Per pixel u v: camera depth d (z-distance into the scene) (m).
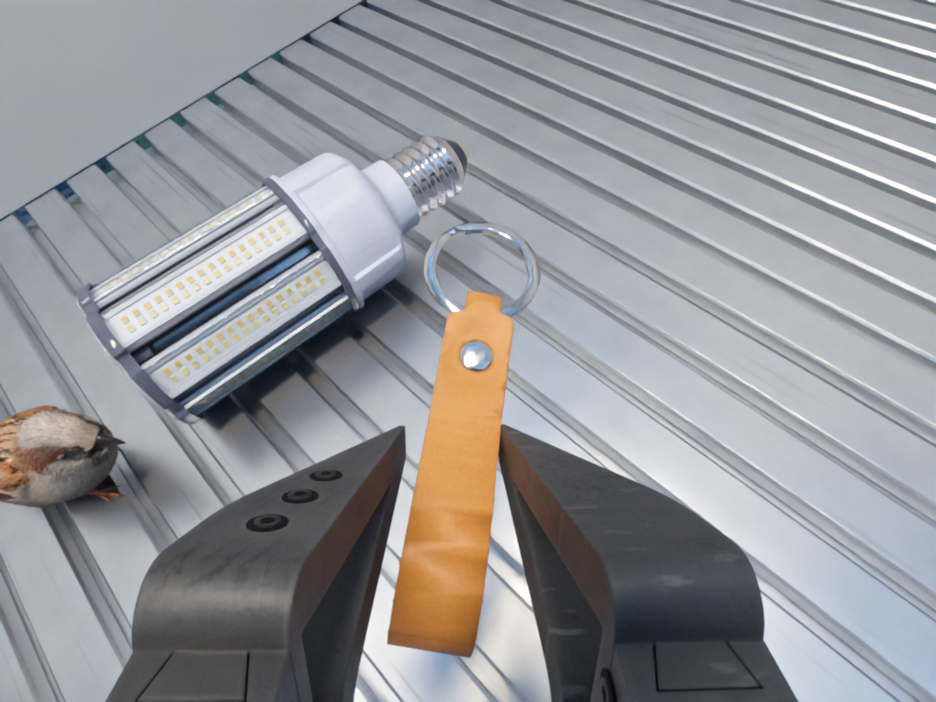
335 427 0.288
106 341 0.233
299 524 0.080
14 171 0.407
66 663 0.242
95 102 0.419
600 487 0.095
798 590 0.222
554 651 0.096
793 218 0.324
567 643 0.098
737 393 0.281
